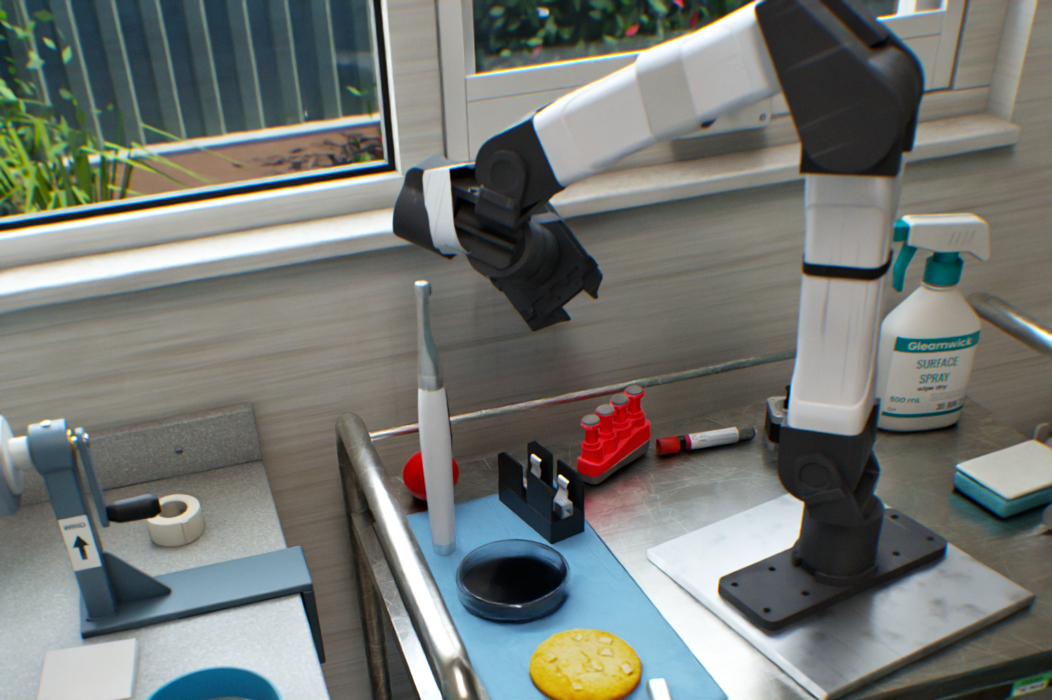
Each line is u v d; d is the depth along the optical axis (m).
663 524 1.048
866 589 0.934
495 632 0.938
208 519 1.071
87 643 0.933
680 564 0.980
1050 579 0.945
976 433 1.138
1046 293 1.321
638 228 1.135
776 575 0.943
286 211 1.073
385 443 1.200
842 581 0.922
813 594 0.919
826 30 0.692
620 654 0.888
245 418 1.120
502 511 1.081
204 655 0.910
